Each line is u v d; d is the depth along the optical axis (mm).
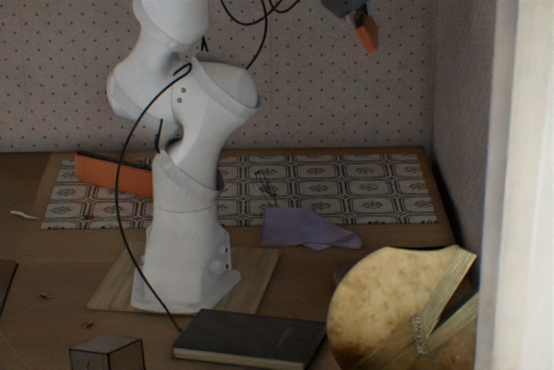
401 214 3009
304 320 2520
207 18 2529
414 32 3322
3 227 2972
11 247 2878
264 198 3098
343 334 2265
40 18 3294
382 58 3341
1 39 3309
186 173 2601
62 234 2937
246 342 2446
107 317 2590
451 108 3068
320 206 3053
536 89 1328
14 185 3190
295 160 3310
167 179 2612
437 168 3316
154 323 2566
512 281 1388
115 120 3377
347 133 3399
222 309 2593
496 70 1466
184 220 2630
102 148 3399
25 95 3353
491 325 1560
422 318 2234
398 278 2224
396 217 2994
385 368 2269
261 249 2835
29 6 3285
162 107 2567
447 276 2219
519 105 1336
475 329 2243
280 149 3389
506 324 1402
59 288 2703
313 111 3380
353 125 3393
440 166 3263
